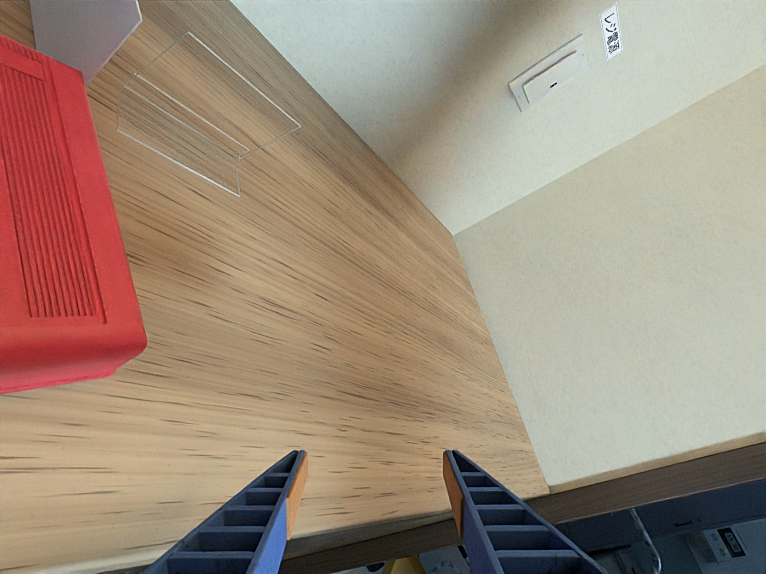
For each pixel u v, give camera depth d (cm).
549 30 59.9
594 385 69.5
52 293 13.9
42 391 15.5
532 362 76.6
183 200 26.6
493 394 64.6
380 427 33.6
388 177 71.6
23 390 14.4
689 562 302.0
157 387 19.4
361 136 68.8
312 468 25.3
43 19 22.3
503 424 61.8
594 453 66.0
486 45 59.9
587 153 83.2
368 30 54.9
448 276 75.0
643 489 60.4
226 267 27.1
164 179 26.0
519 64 63.5
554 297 78.7
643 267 72.0
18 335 12.5
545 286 80.5
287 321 29.8
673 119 78.6
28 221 14.3
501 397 67.6
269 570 10.7
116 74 26.7
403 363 42.7
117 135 24.4
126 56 28.4
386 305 45.8
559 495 65.9
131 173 24.0
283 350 28.0
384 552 78.1
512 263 86.2
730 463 56.3
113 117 24.8
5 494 13.4
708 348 62.8
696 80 73.1
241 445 21.8
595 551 334.2
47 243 14.5
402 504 31.3
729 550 284.3
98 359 14.9
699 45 67.1
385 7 52.9
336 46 55.8
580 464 66.5
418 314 53.0
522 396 75.4
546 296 79.7
